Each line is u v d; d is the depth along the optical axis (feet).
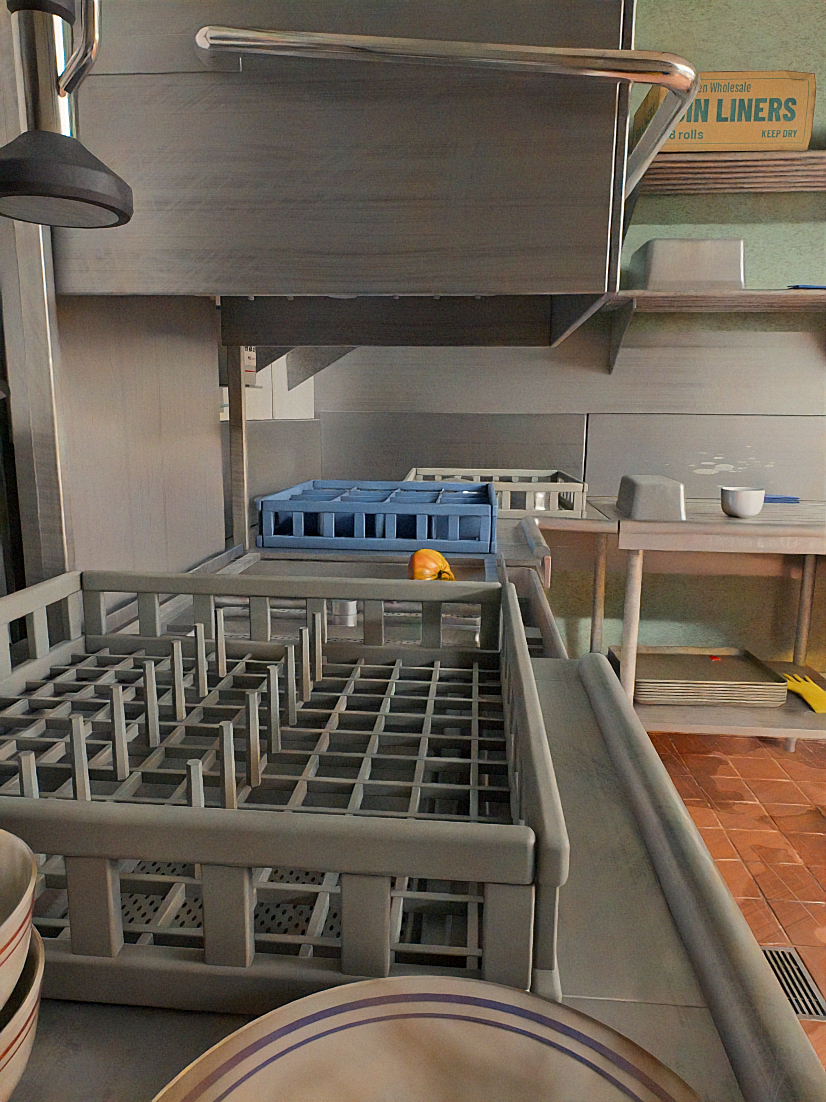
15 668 2.402
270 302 4.614
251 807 1.662
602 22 2.365
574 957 1.267
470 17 2.396
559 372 8.268
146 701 1.934
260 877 1.415
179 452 4.111
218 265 2.609
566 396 8.309
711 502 7.970
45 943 1.167
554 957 1.119
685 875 1.394
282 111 2.498
